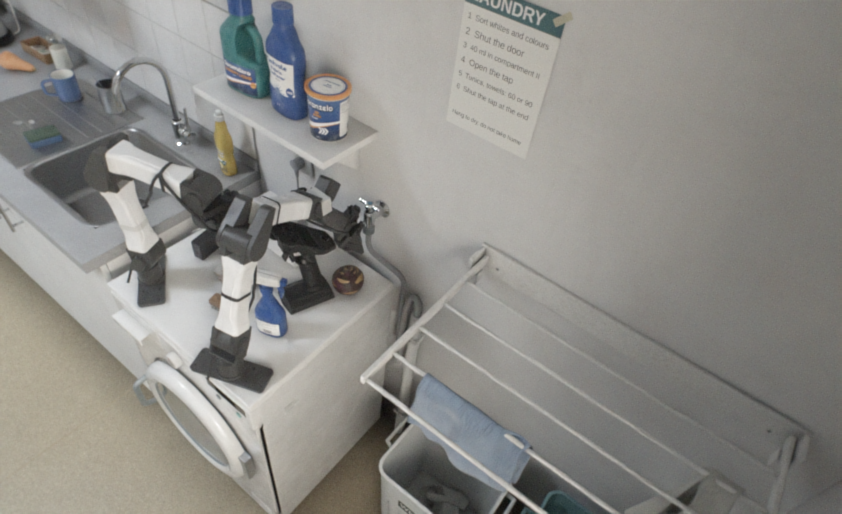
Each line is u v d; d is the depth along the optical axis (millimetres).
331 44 1314
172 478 1980
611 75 941
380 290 1599
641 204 1039
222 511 1921
